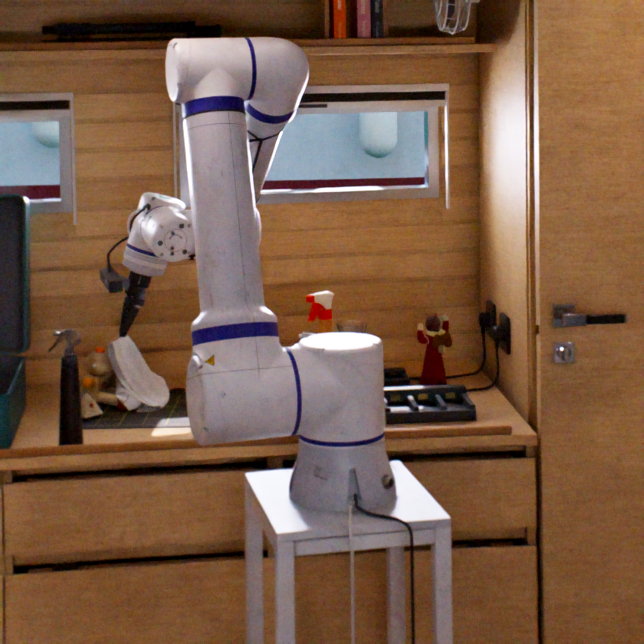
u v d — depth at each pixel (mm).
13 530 3171
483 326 3779
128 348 3538
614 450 3285
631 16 3221
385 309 3930
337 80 3862
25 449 3156
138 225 3478
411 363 3915
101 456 3167
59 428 3218
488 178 3801
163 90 3784
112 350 3524
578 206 3238
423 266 3938
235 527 3220
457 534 3317
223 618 3231
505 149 3596
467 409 3372
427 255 3938
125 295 3798
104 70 3749
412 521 2768
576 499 3283
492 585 3288
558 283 3246
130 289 3532
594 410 3274
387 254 3922
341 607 3256
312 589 3247
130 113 3768
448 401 3481
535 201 3258
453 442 3244
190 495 3205
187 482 3202
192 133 2905
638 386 3280
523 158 3411
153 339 3814
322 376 2821
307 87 3795
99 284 3779
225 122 2897
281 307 3872
